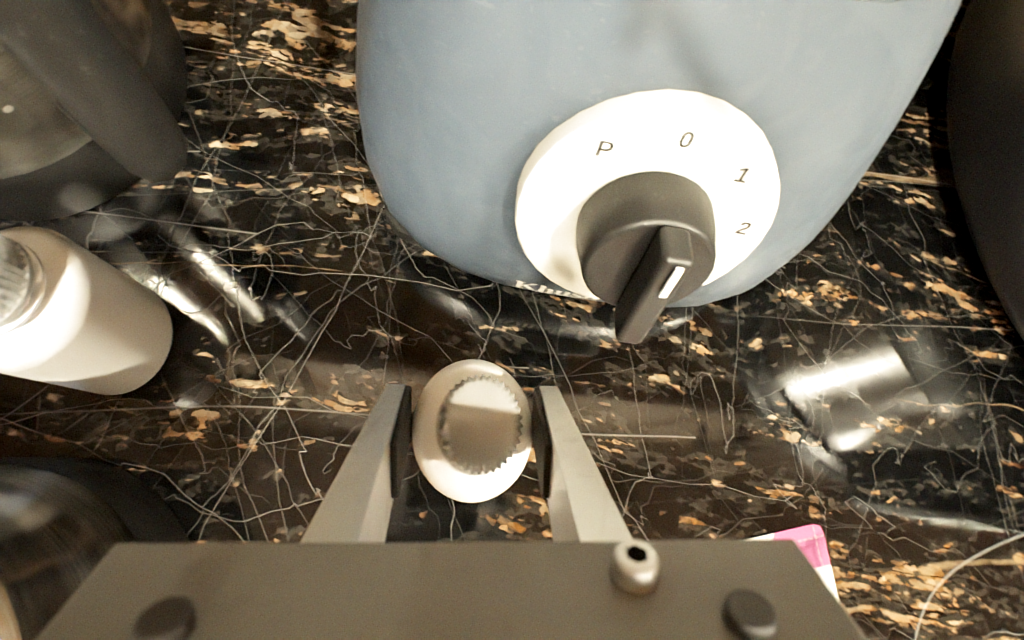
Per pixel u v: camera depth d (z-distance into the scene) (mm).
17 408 210
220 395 223
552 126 151
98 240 229
